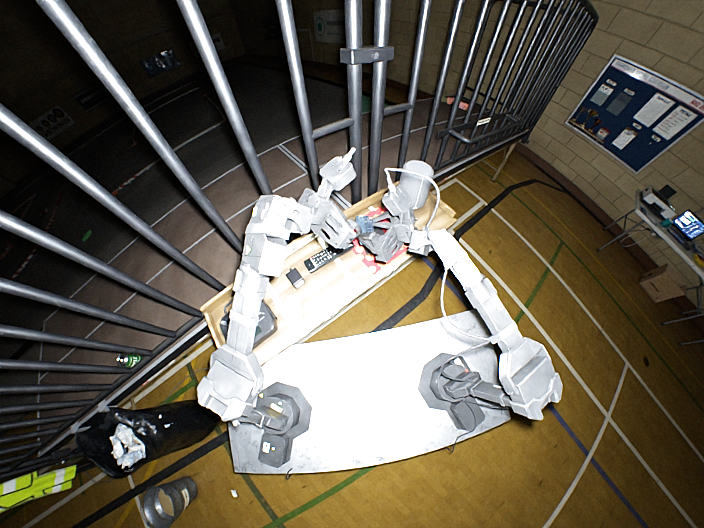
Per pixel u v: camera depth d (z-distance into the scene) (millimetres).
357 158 612
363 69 3986
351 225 383
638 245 1717
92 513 741
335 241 361
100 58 119
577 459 968
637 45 813
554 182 2405
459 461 1105
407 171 327
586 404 1151
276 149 1299
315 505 995
